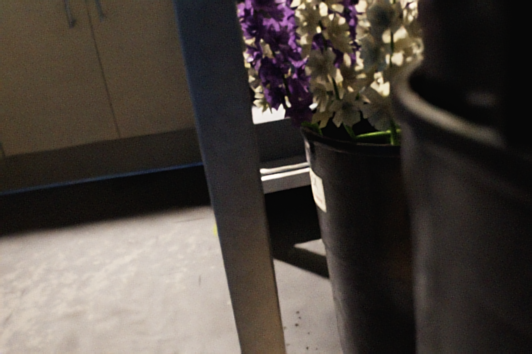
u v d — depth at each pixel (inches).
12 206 52.16
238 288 12.98
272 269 12.84
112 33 48.11
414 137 4.85
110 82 50.23
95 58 49.00
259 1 15.32
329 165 17.27
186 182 52.28
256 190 11.76
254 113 40.46
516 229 3.65
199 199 46.91
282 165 37.30
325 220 19.57
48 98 50.23
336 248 19.49
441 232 4.92
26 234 43.98
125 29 48.08
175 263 35.24
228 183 11.60
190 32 10.01
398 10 11.10
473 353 4.93
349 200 17.28
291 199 43.92
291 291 29.89
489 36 3.81
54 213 48.37
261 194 11.83
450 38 4.52
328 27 13.02
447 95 4.92
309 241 35.79
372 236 17.35
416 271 6.65
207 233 39.36
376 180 15.93
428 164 4.87
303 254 34.06
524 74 3.27
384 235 17.02
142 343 26.80
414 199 5.65
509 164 3.40
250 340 13.83
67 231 43.50
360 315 20.23
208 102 10.69
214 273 33.16
